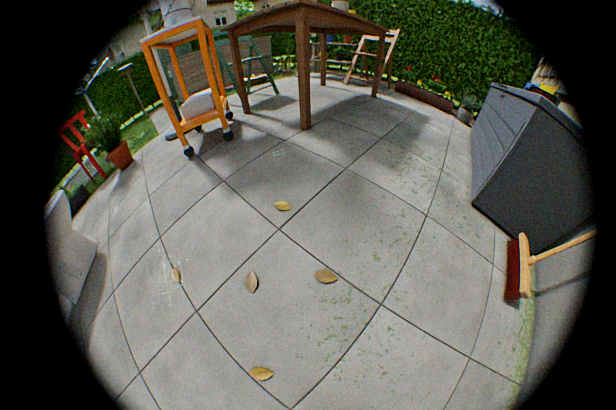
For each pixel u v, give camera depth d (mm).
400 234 570
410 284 468
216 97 677
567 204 233
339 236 566
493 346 296
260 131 977
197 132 1076
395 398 270
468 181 760
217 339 365
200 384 268
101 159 1265
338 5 513
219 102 708
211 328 380
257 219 601
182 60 1281
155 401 184
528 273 327
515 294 340
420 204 648
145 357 265
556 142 198
